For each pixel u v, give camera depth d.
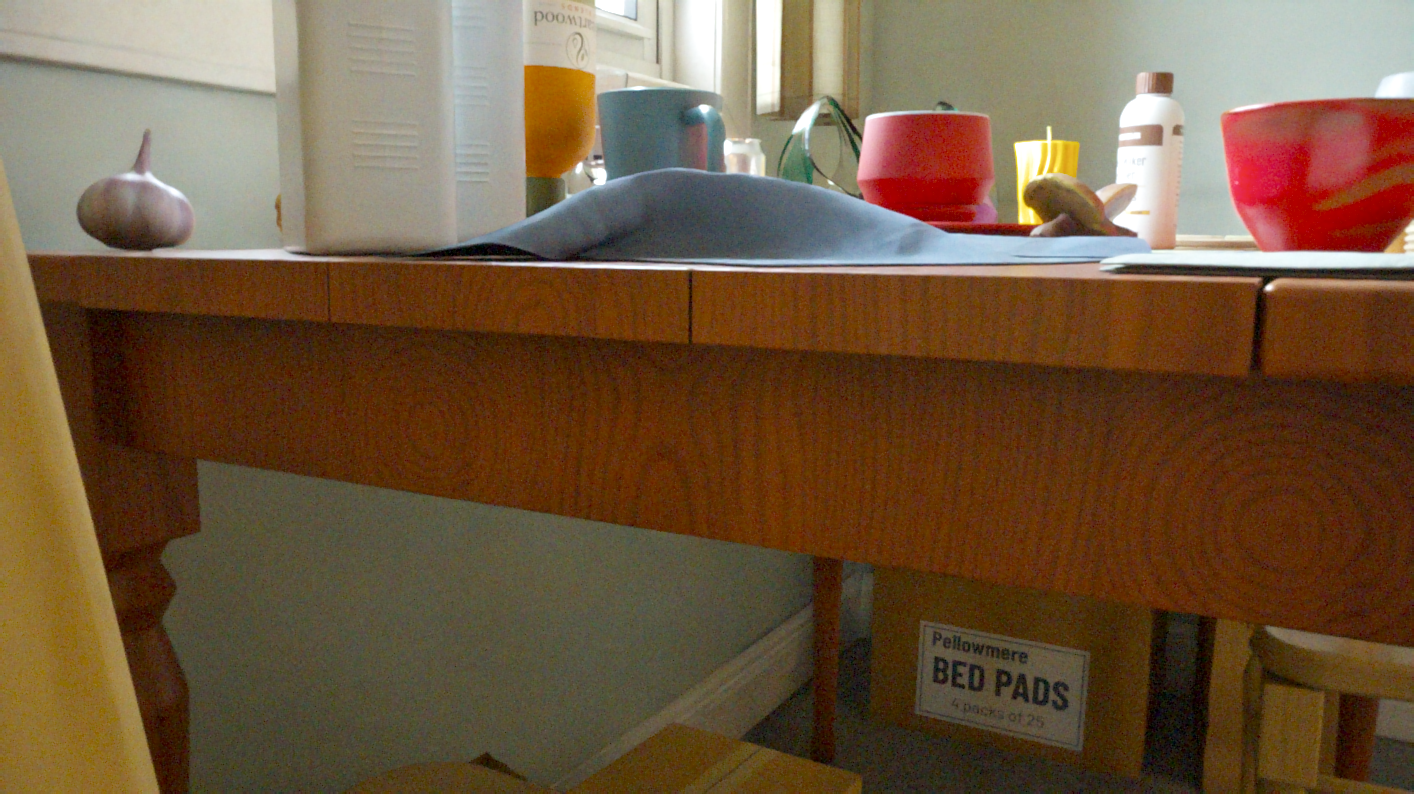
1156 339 0.284
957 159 0.662
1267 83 1.699
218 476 0.860
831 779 1.215
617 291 0.362
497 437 0.470
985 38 1.895
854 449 0.391
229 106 0.843
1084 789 1.546
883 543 0.390
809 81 1.460
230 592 0.878
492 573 1.163
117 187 0.599
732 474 0.416
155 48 0.770
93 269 0.497
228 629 0.879
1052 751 1.626
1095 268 0.388
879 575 1.720
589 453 0.447
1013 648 1.634
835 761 1.623
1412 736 1.700
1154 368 0.285
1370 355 0.262
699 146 0.698
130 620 0.617
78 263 0.502
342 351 0.508
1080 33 1.821
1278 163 0.518
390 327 0.492
